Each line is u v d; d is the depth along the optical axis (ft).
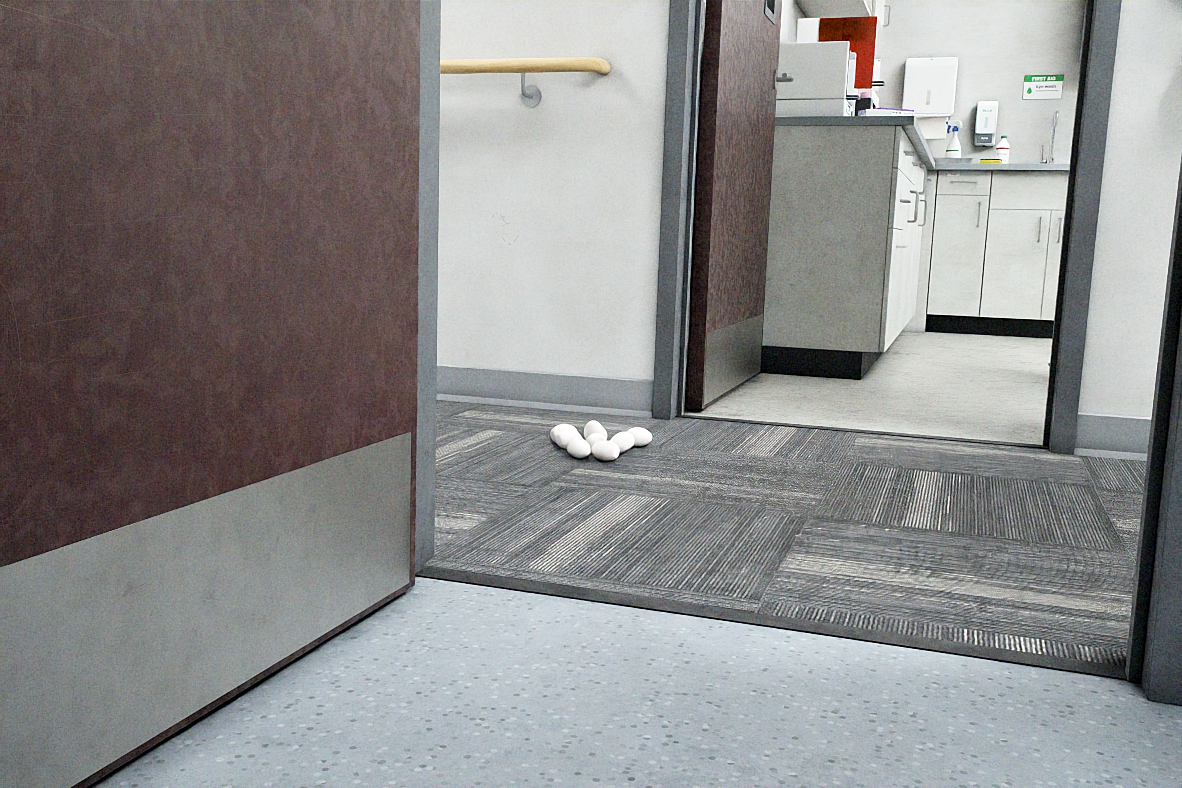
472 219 9.992
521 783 3.202
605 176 9.540
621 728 3.575
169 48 3.125
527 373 9.995
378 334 4.350
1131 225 8.286
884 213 12.483
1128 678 4.114
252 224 3.538
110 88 2.927
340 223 4.028
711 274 9.941
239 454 3.566
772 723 3.651
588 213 9.632
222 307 3.428
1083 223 8.351
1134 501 7.066
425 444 5.170
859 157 12.494
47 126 2.742
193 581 3.394
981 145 20.932
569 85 9.542
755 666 4.129
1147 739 3.646
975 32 20.836
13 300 2.684
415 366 4.666
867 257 12.603
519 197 9.820
